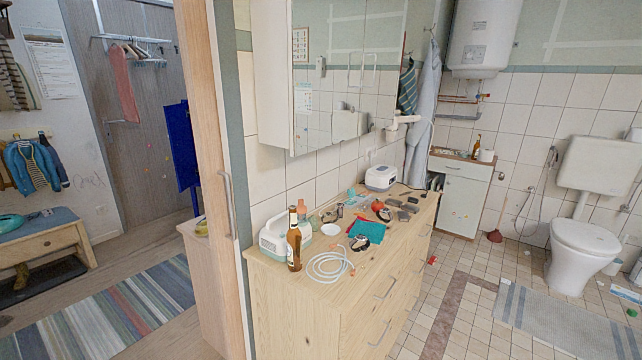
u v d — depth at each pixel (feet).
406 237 3.656
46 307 5.815
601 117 6.773
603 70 6.526
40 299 6.011
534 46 7.116
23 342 5.049
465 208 8.218
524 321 5.774
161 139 8.869
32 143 6.121
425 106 6.610
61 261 7.180
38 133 6.390
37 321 5.473
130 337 5.198
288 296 2.980
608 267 7.199
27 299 6.002
